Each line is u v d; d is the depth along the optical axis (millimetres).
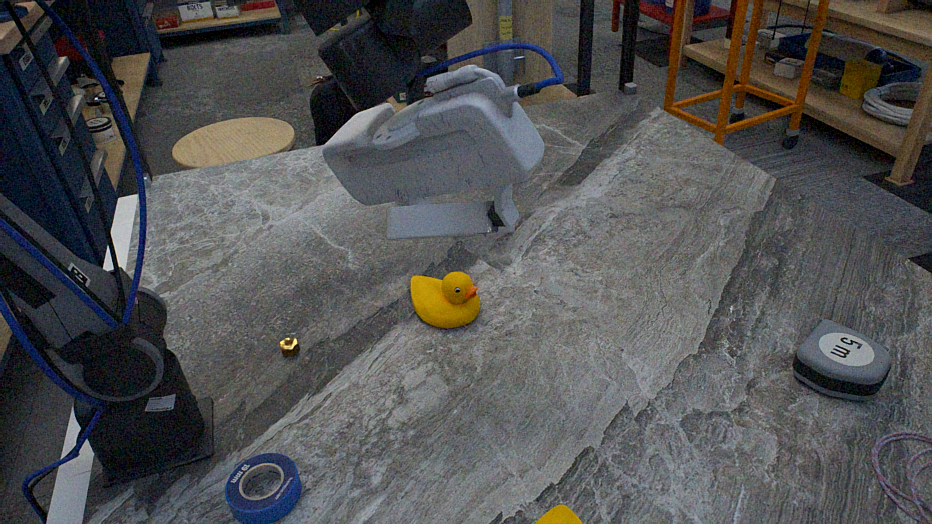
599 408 628
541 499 550
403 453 598
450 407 640
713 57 3506
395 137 502
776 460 569
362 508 553
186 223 967
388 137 513
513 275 812
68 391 465
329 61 478
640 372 664
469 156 491
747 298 749
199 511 561
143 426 573
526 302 767
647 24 4559
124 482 590
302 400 659
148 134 3458
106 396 536
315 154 1138
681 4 2596
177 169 3087
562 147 1103
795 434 590
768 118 2711
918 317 707
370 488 569
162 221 976
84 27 944
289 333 746
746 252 823
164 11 5275
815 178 2661
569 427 611
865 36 2587
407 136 499
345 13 453
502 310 758
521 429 612
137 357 524
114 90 997
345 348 720
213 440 624
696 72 3733
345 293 802
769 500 537
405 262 850
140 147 1064
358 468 587
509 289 789
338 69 478
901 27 2428
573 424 614
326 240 905
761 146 2924
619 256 832
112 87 994
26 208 1982
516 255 848
